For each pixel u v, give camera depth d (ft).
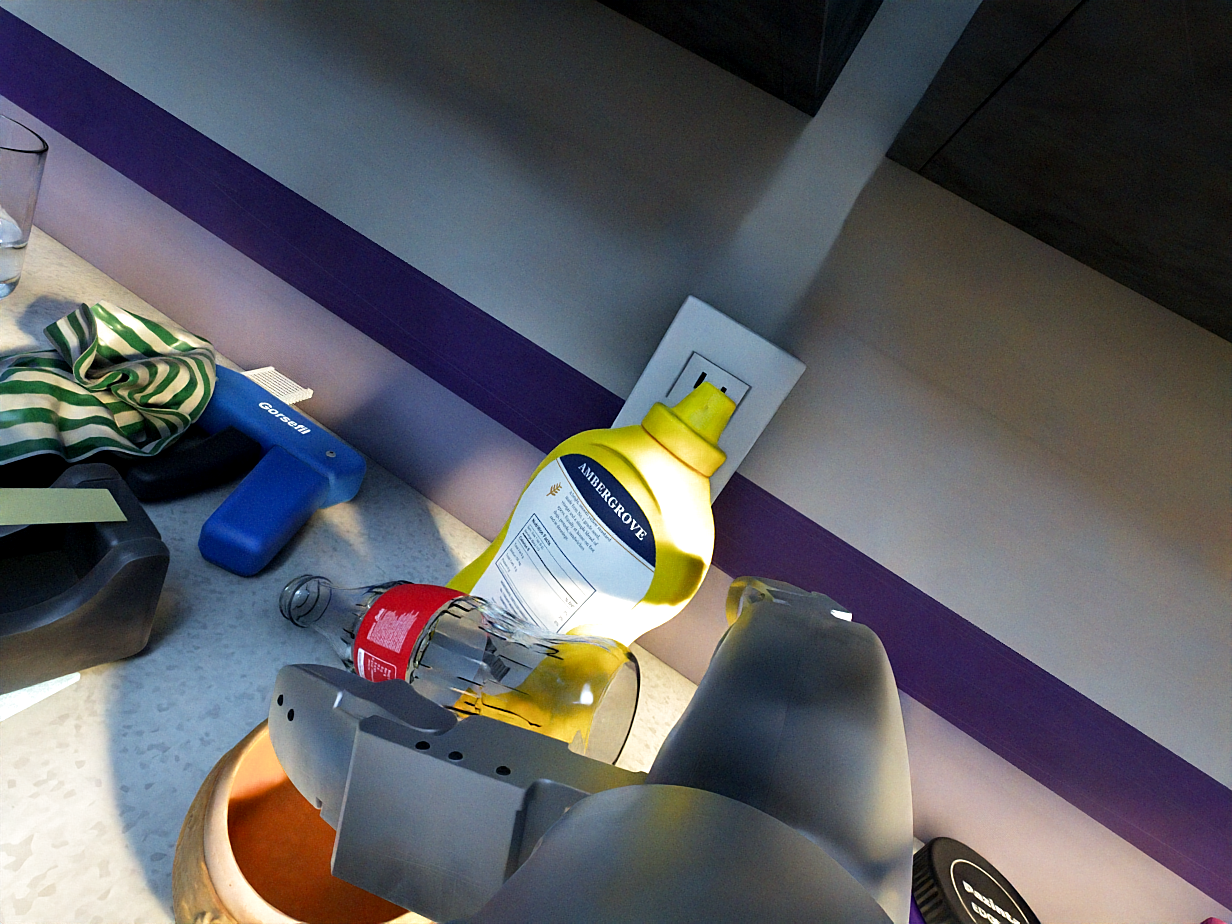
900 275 0.998
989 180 0.803
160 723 0.727
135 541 0.692
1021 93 0.556
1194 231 0.623
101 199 1.485
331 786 0.386
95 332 0.977
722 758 0.284
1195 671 1.011
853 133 0.968
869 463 1.089
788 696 0.319
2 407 0.831
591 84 1.072
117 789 0.653
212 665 0.818
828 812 0.258
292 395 1.364
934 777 1.200
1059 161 0.641
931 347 1.011
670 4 0.845
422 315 1.293
